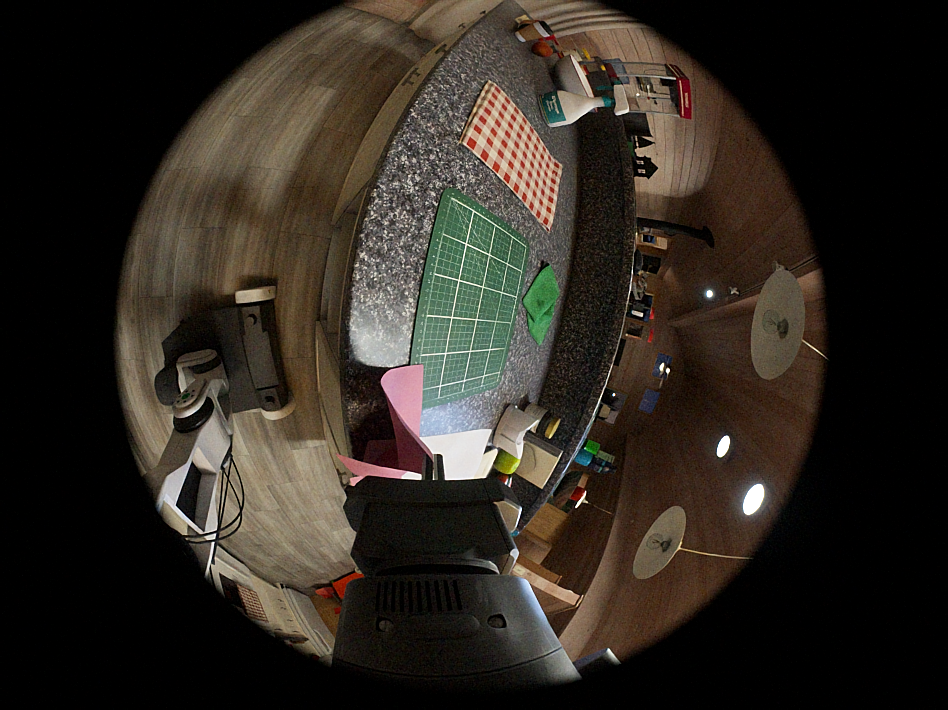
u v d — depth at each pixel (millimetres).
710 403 2182
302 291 728
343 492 1085
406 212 180
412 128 139
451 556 52
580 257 563
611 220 475
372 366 203
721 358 1724
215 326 339
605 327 521
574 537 2734
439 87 125
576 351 585
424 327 238
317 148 494
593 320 547
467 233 243
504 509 98
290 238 605
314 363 851
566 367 608
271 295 528
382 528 66
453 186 207
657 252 3262
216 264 344
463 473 398
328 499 982
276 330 666
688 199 1247
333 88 315
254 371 493
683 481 1684
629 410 5400
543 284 417
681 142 570
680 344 4227
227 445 186
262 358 518
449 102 146
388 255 183
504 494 103
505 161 245
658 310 4779
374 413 217
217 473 112
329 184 636
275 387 564
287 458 751
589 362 555
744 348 991
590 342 554
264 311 495
